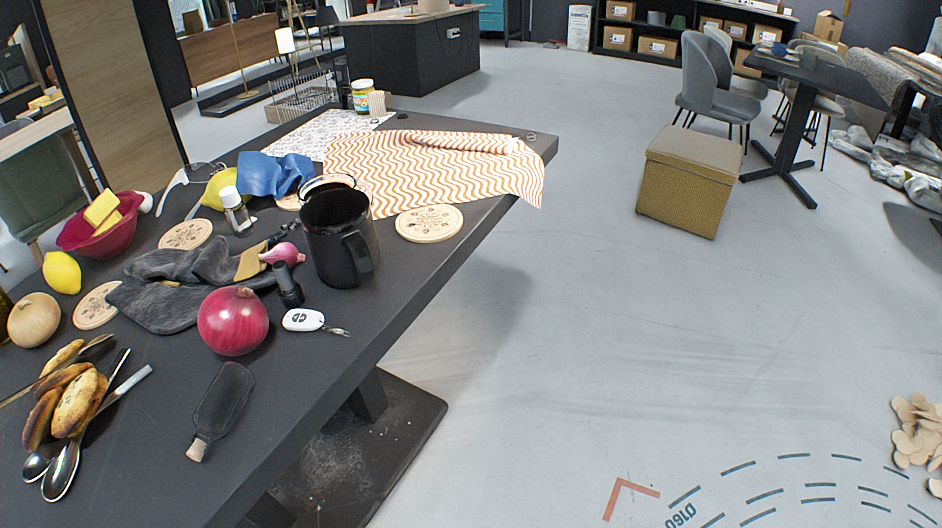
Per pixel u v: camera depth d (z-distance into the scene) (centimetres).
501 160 76.3
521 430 110.5
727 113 194.3
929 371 100.6
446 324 144.7
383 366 130.8
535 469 100.7
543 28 559.5
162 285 49.5
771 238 174.9
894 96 213.1
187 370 39.6
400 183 70.8
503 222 194.1
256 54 516.0
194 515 27.0
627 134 278.0
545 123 296.1
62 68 125.5
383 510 92.8
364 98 98.5
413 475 100.8
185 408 35.7
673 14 454.0
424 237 57.1
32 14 397.1
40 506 24.4
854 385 105.0
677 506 87.3
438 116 97.8
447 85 388.5
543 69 433.6
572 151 255.4
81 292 50.3
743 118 189.5
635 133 279.6
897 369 105.3
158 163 183.9
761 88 234.4
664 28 439.9
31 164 117.5
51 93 248.7
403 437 108.9
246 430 34.2
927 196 187.6
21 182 116.1
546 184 221.8
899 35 303.8
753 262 161.6
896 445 82.4
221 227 62.8
